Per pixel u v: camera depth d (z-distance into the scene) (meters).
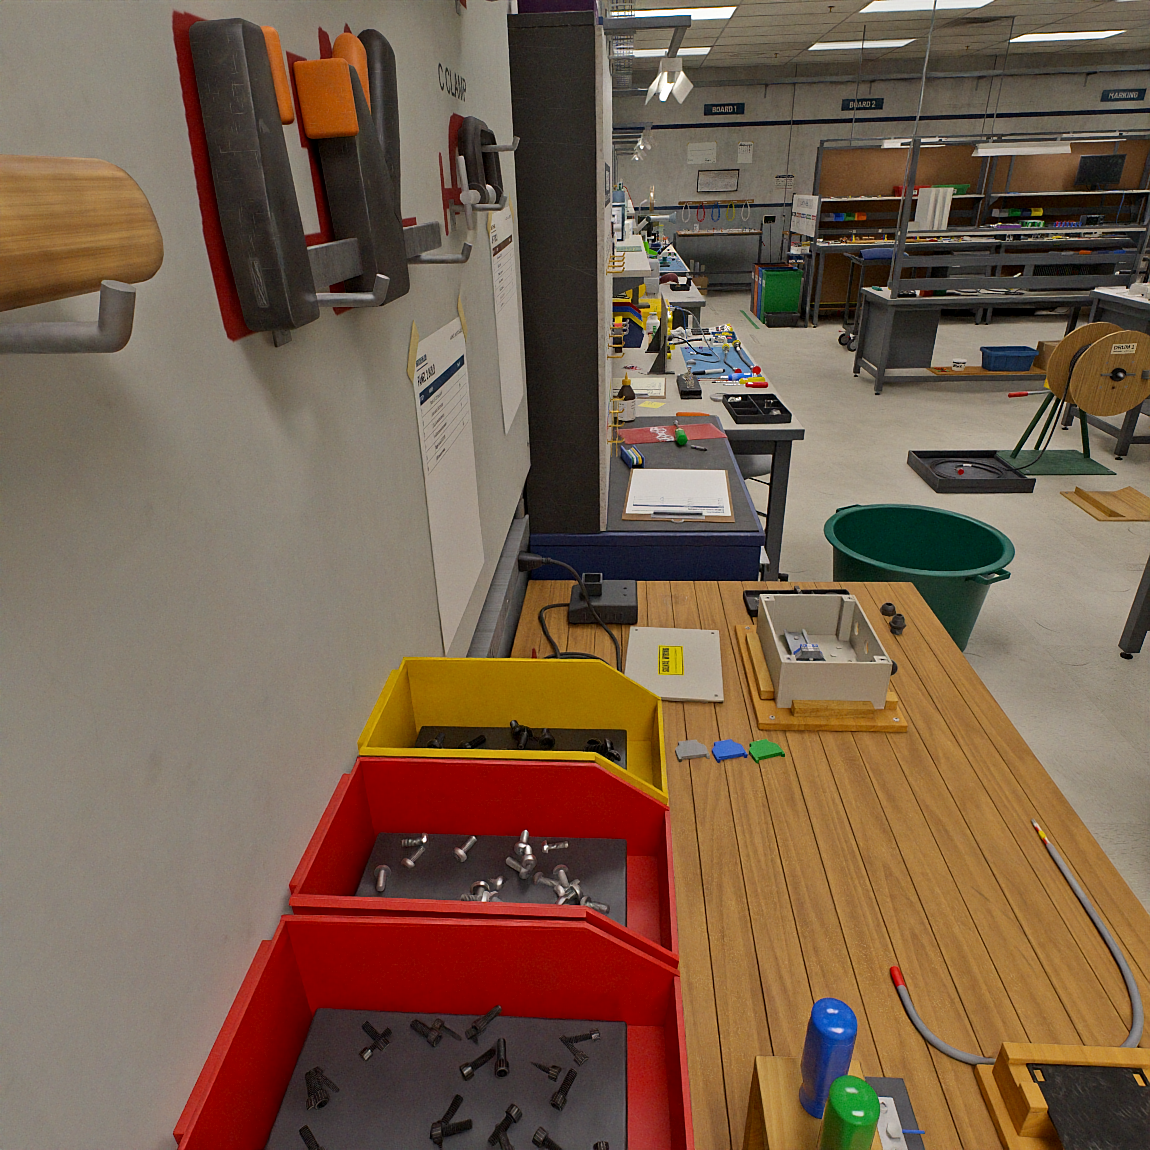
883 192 9.103
